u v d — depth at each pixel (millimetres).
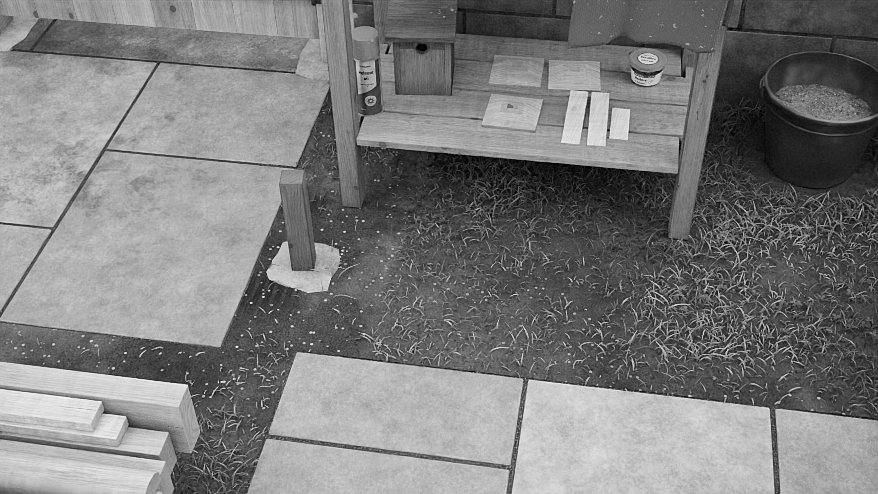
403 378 2211
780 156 2591
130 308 2370
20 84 3002
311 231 2393
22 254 2502
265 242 2519
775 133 2566
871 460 2041
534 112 2496
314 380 2212
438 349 2267
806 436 2084
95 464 1730
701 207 2569
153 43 3137
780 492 1998
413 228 2539
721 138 2760
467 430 2112
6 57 3101
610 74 2620
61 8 3096
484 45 2724
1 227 2572
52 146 2796
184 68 3040
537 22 2783
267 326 2326
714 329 2293
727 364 2222
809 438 2081
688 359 2234
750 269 2417
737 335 2260
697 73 2193
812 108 2593
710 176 2652
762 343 2263
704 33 2072
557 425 2118
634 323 2296
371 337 2282
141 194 2648
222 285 2415
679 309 2312
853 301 2342
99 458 1775
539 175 2647
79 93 2964
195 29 3066
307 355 2261
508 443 2088
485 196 2589
